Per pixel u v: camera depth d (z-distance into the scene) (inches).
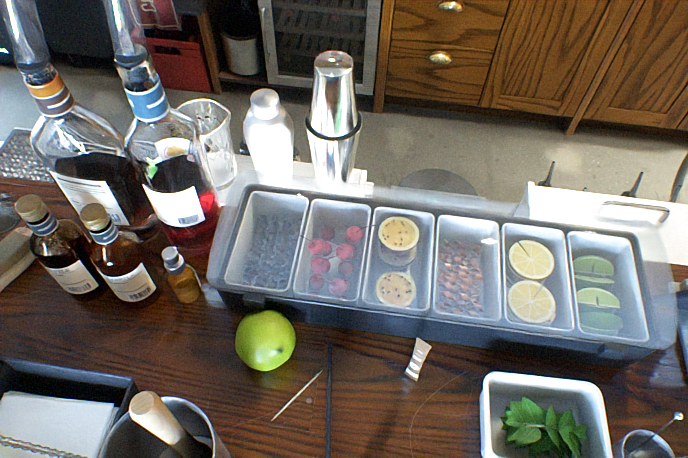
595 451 21.25
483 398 21.61
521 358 24.52
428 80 83.67
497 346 23.94
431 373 24.02
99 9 82.93
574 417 22.93
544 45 76.01
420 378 23.88
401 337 24.97
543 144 87.73
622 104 82.54
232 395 23.26
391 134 88.25
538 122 90.62
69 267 22.99
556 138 88.58
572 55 76.70
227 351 24.39
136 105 19.75
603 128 90.10
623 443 20.14
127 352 24.26
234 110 90.63
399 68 82.56
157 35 93.95
